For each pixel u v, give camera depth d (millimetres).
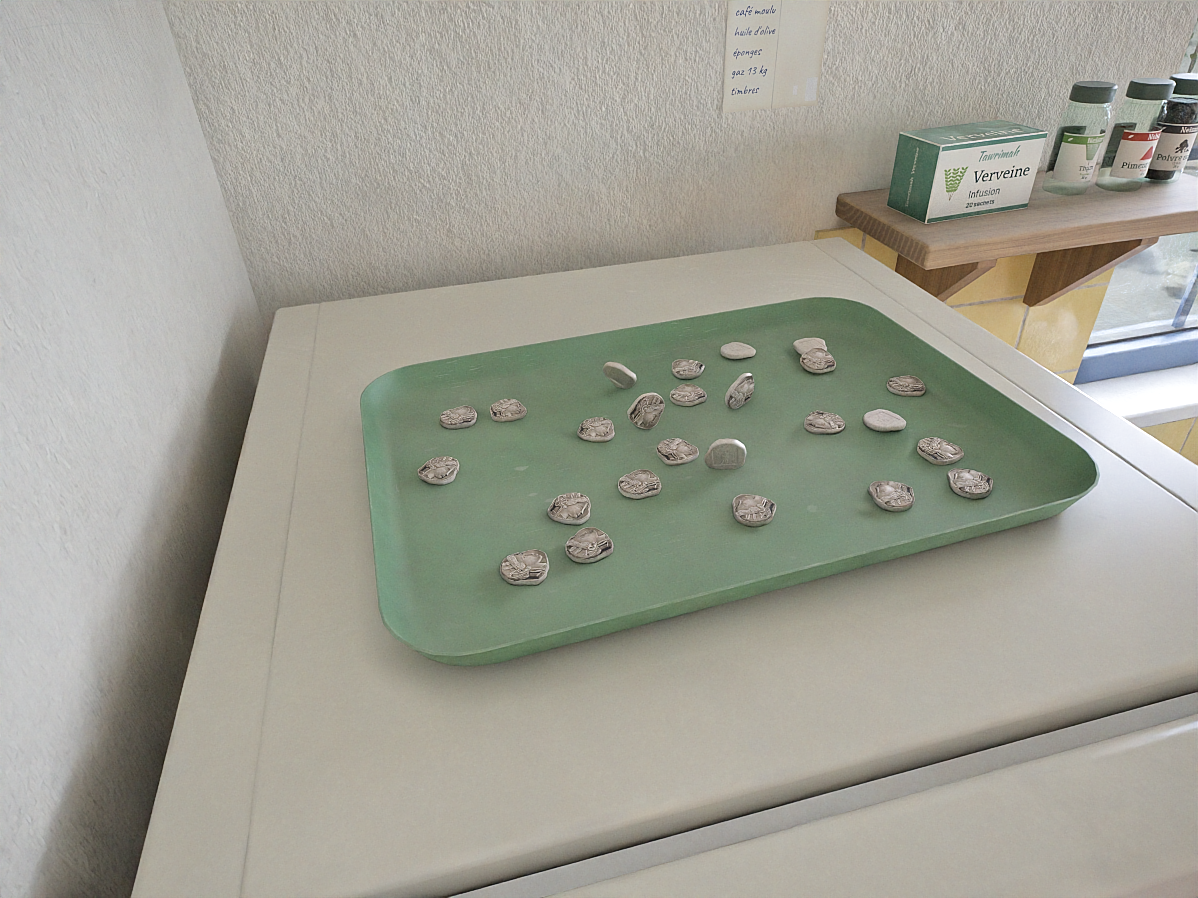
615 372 519
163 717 396
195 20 630
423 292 690
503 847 272
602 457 463
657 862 280
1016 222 758
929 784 302
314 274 766
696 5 718
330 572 391
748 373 494
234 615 368
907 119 832
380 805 285
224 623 364
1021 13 799
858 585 370
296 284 767
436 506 429
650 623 355
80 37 442
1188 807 278
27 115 363
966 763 308
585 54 717
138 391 437
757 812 299
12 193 337
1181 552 381
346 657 344
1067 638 339
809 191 850
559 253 817
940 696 316
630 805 282
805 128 809
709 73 754
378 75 684
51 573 316
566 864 284
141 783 361
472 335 613
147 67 554
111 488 383
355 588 381
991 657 332
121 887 327
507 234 792
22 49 370
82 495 353
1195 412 1187
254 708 323
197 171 637
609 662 337
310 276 766
